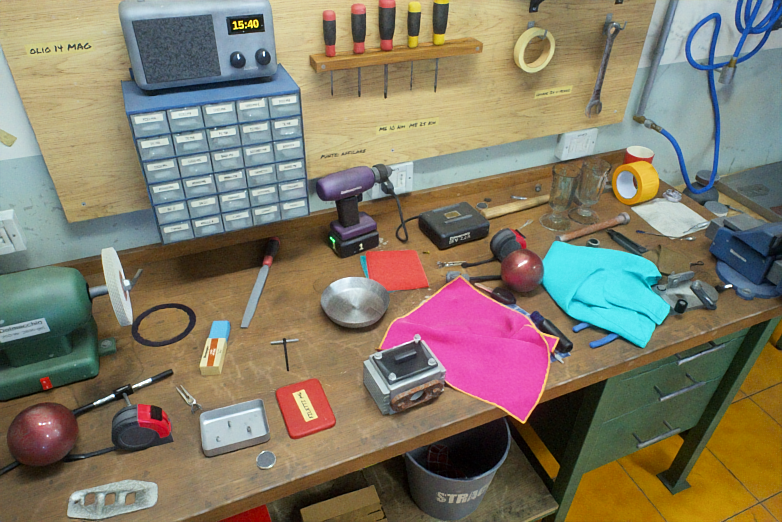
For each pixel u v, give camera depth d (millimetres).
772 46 1854
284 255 1415
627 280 1348
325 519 1459
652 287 1340
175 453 974
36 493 911
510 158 1676
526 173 1709
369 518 1464
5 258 1253
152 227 1350
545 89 1546
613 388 1328
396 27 1279
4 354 1071
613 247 1482
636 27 1550
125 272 1346
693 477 1975
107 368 1116
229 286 1317
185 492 919
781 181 2108
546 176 1750
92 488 916
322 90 1294
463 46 1317
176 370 1117
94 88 1106
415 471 1459
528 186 1715
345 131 1376
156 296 1283
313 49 1233
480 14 1343
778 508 1894
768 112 2043
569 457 1511
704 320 1273
